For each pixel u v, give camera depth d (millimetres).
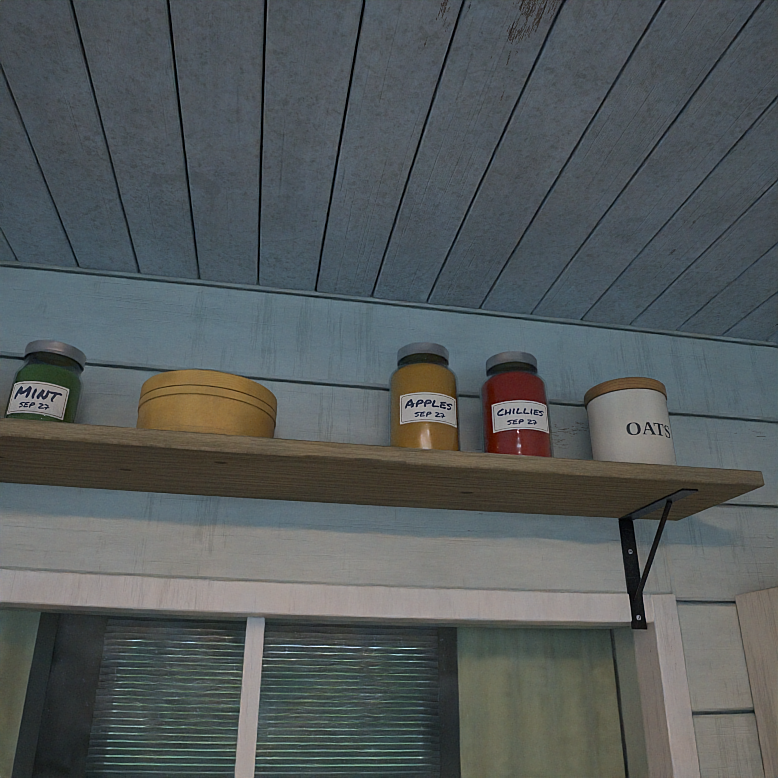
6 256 977
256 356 1000
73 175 819
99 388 935
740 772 879
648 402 903
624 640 1015
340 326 1047
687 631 947
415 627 3269
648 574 972
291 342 1020
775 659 885
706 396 1123
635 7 606
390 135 759
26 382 779
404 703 3106
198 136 761
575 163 795
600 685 1057
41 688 2799
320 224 908
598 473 800
